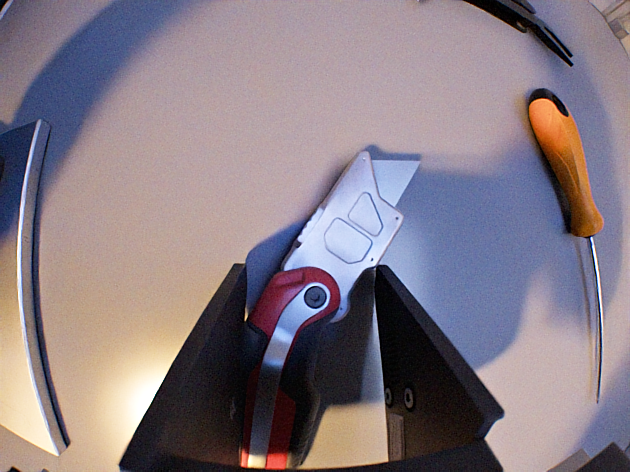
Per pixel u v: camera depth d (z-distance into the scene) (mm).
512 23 139
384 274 92
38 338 87
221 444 52
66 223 95
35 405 73
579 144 106
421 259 114
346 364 106
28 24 94
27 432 68
